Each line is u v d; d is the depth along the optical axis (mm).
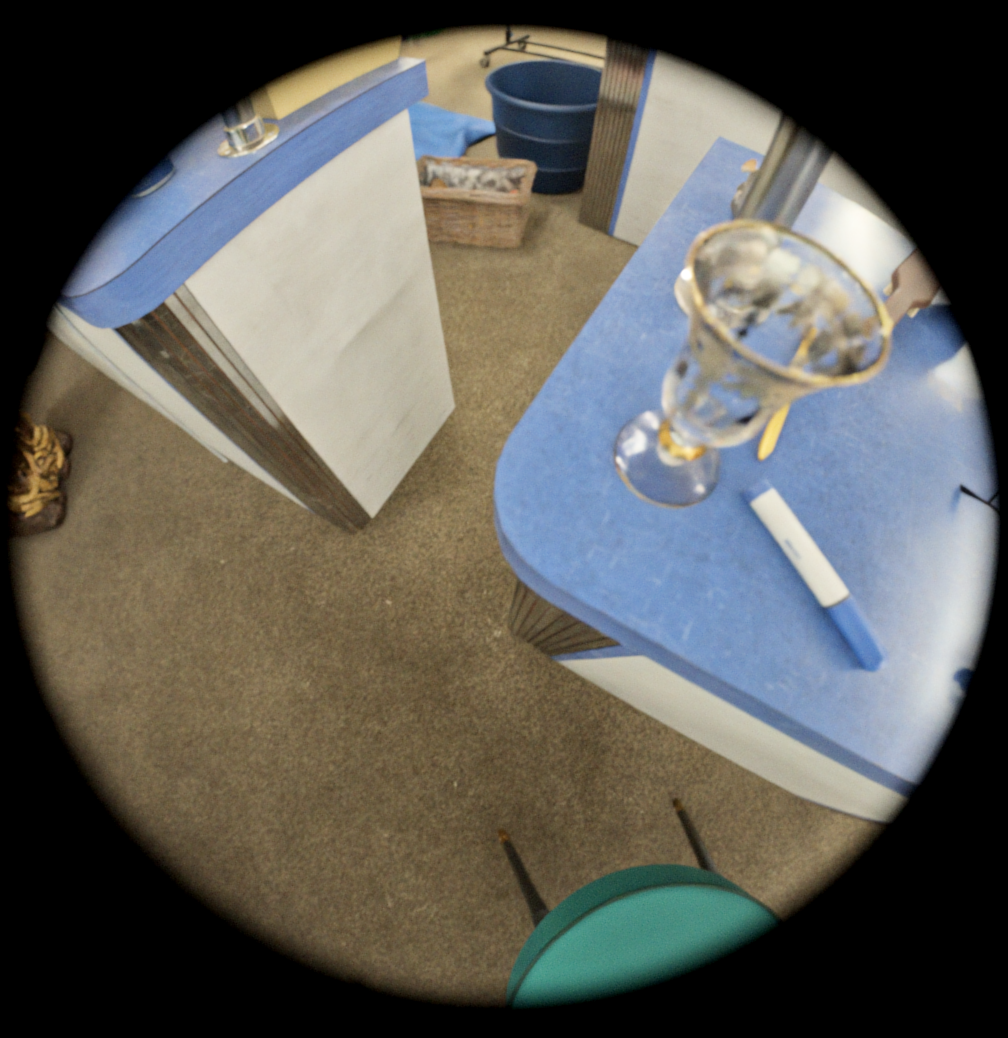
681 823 895
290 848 953
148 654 1102
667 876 590
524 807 998
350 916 902
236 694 1075
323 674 1098
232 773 1009
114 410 1372
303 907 904
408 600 1165
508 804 1000
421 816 989
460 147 1780
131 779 985
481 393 1388
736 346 142
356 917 902
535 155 1562
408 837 971
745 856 950
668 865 630
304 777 1012
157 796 976
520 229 1540
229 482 1279
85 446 1324
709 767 1026
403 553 1209
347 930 889
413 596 1169
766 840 961
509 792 1010
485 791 1010
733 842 963
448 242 1628
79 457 1310
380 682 1094
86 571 1177
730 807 992
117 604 1147
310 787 1005
